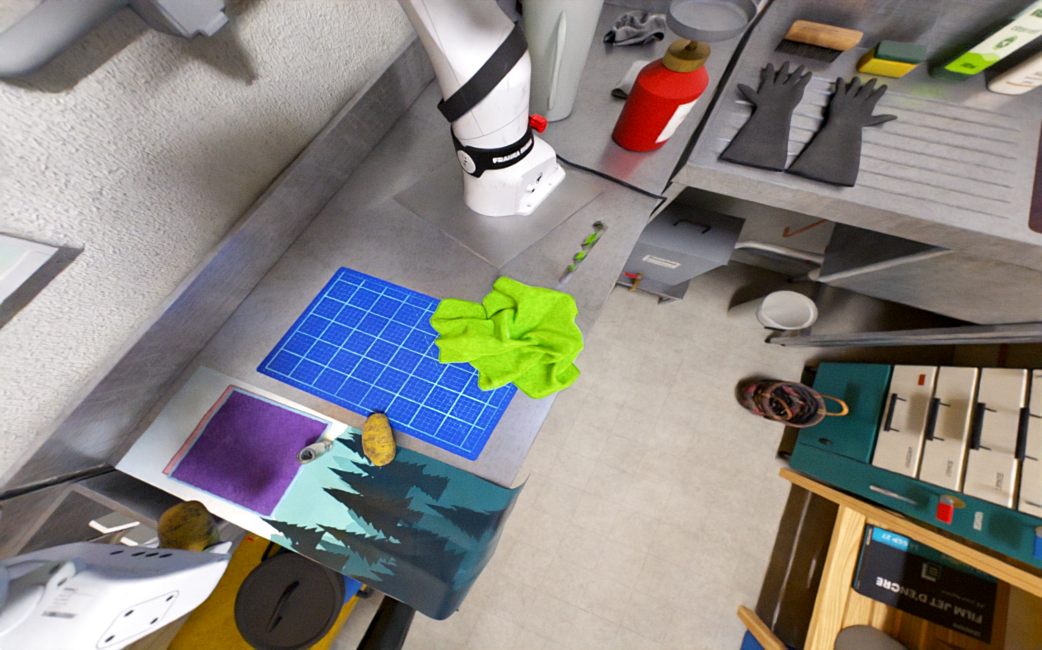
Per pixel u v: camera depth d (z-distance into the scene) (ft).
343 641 3.355
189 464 1.204
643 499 3.643
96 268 0.970
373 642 2.476
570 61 1.793
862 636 2.559
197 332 1.298
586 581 3.430
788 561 3.414
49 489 1.109
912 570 2.702
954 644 2.606
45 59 0.680
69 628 0.515
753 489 3.630
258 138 1.194
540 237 1.432
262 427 1.235
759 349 4.103
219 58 0.976
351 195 1.573
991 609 2.604
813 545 3.448
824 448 3.226
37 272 0.865
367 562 1.099
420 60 1.632
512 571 3.484
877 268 1.969
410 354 1.309
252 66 1.062
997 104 1.587
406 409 1.243
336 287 1.415
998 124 1.535
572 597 3.393
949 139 1.535
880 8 1.564
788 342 3.786
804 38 1.646
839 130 1.539
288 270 1.460
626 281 3.872
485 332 1.220
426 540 1.110
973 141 1.526
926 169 1.486
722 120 1.624
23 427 1.009
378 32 1.416
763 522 3.530
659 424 3.878
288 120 1.260
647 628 3.289
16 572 0.618
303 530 1.135
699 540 3.503
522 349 1.266
